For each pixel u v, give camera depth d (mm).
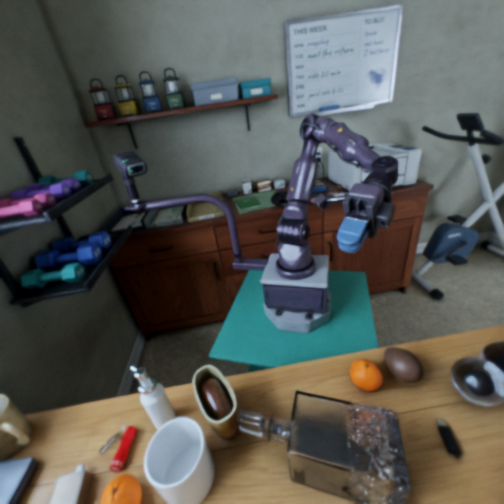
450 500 369
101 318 1287
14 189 898
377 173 496
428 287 1735
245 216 1342
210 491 413
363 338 783
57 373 950
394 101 1597
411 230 1520
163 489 355
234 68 1426
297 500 391
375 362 568
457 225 1715
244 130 1580
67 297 1071
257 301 994
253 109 1532
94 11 1254
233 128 1568
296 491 400
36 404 842
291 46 1399
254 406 520
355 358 582
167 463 444
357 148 568
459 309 1596
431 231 2085
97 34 1295
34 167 983
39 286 819
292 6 1329
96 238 975
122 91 1316
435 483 387
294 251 783
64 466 472
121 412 546
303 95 1517
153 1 1261
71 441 509
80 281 828
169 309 1597
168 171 1644
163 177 1658
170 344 1661
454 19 1432
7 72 955
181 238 1374
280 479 415
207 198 809
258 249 1458
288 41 1381
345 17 1366
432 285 1811
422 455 417
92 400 1117
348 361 578
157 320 1627
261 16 1334
